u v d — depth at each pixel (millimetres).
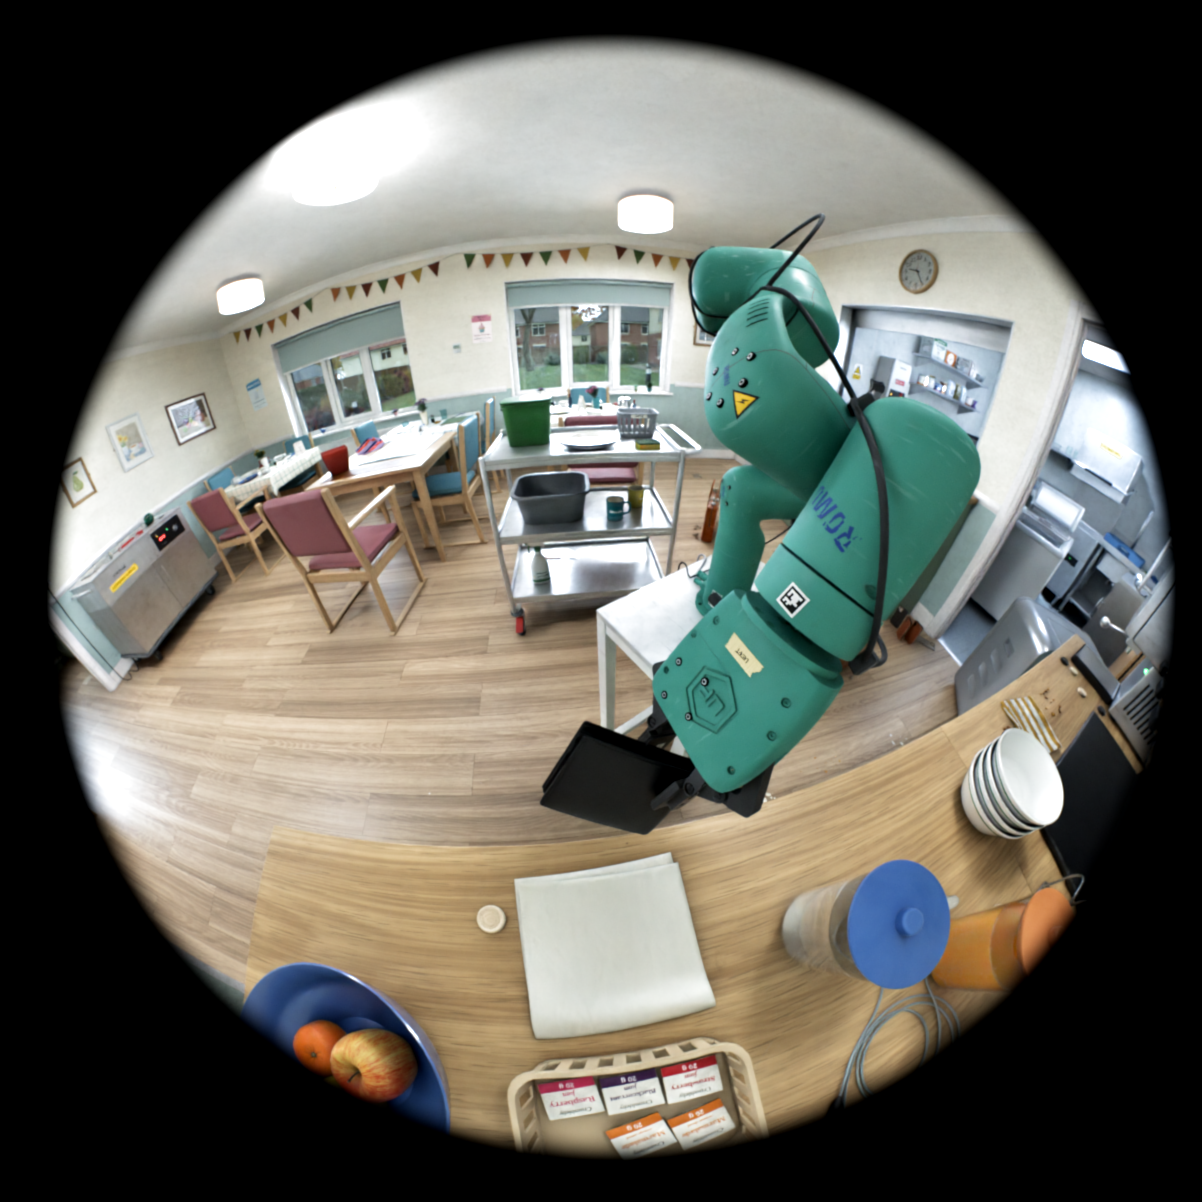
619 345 3221
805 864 293
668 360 3322
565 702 1435
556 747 1270
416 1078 100
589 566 1835
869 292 1518
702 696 202
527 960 224
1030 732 346
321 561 1491
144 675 1188
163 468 1535
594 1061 137
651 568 1824
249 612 1807
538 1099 106
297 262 1319
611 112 605
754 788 181
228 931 441
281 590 2014
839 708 1364
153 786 705
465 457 2020
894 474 116
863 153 527
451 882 282
